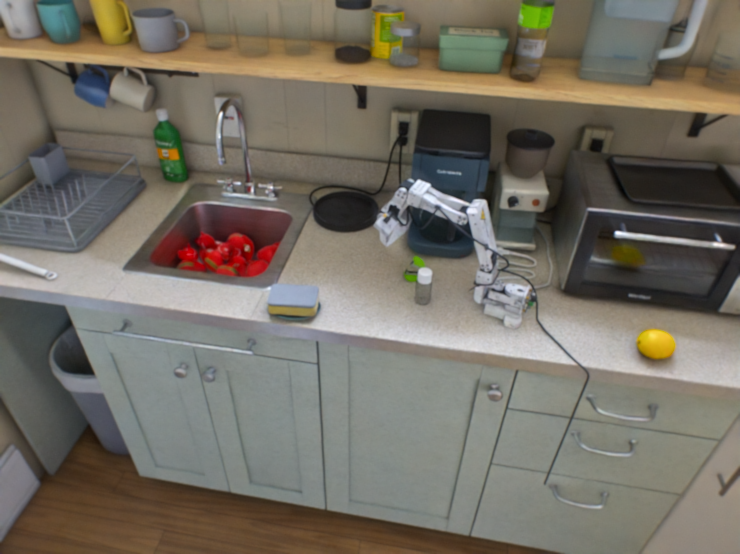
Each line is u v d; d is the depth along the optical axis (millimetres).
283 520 1763
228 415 1465
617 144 1431
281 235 1569
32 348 1698
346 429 1409
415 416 1339
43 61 1458
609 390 1157
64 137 1706
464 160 1201
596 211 1116
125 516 1765
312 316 1186
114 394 1500
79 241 1390
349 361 1258
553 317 1202
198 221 1571
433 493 1537
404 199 1131
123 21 1321
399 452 1444
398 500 1593
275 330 1186
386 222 1113
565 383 1168
